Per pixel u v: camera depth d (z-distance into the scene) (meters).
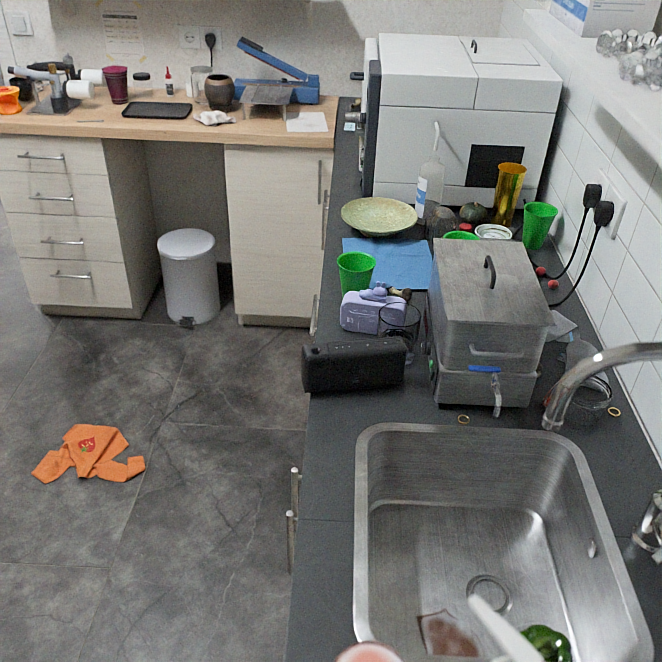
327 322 1.369
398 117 1.653
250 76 2.615
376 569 1.098
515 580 1.090
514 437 1.115
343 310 1.315
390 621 1.025
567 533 1.076
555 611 1.047
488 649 0.994
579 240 1.509
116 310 2.850
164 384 2.530
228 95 2.376
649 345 0.740
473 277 1.148
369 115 1.653
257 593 1.833
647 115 0.783
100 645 1.702
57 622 1.748
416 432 1.118
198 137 2.271
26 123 2.270
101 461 2.200
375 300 1.298
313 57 2.560
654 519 0.910
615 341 1.285
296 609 0.851
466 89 1.604
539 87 1.594
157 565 1.895
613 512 0.993
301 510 0.978
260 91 2.425
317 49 2.542
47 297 2.743
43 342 2.718
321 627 0.832
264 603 1.810
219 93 2.356
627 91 0.862
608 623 0.909
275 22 2.489
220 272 3.175
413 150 1.704
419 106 1.635
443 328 1.098
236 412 2.417
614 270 1.306
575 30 1.137
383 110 1.644
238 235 2.523
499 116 1.641
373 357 1.153
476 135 1.673
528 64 1.687
